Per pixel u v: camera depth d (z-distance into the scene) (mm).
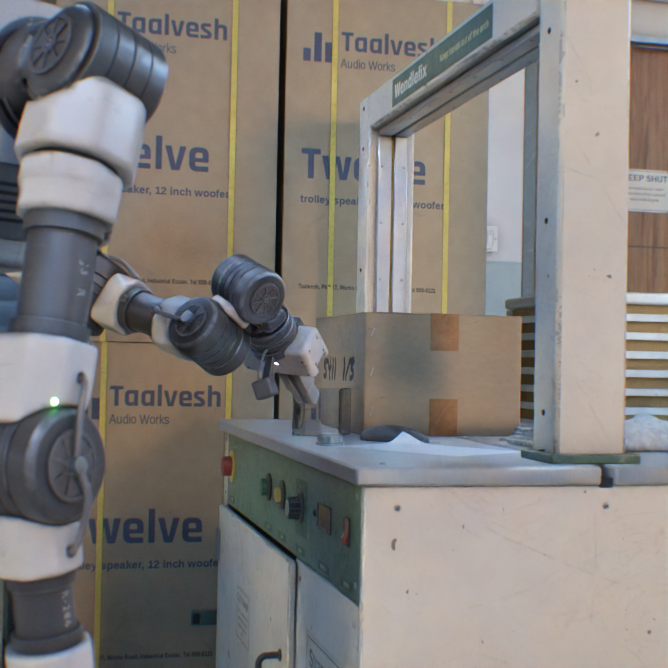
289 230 2572
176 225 2509
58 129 1014
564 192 1473
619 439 1484
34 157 1023
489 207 4074
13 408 974
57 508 971
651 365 2907
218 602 2317
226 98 2543
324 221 2591
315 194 2588
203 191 2526
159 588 2486
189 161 2519
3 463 958
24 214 1043
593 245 1481
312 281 2582
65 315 1009
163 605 2487
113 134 1032
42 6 1142
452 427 1957
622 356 1488
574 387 1471
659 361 2912
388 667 1363
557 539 1418
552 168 1493
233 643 2132
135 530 2477
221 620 2274
